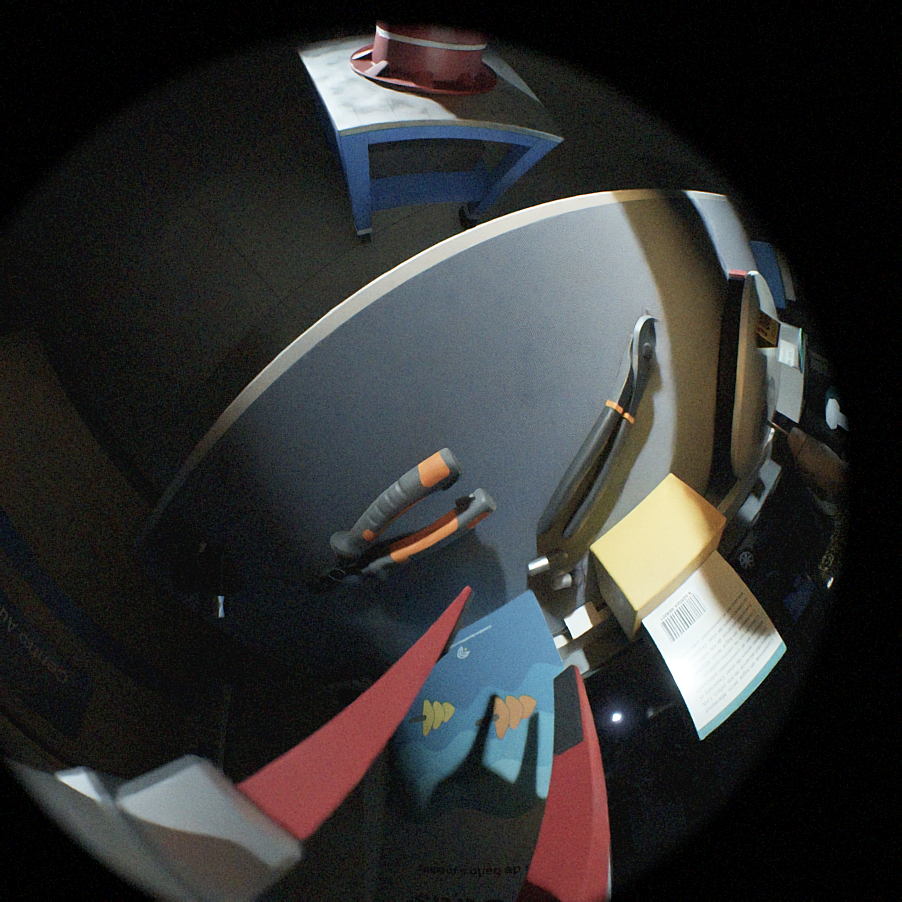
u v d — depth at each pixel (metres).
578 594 0.296
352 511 0.211
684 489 0.172
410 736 0.218
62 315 0.390
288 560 0.238
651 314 0.117
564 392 0.162
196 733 0.343
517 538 0.232
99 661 0.351
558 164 0.274
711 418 0.158
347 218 0.465
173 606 0.693
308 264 0.534
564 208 0.088
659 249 0.079
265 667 0.757
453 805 0.117
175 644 0.618
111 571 0.537
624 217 0.074
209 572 0.201
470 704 0.208
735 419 0.109
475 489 0.203
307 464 0.189
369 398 0.166
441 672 0.271
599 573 0.253
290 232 0.475
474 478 0.198
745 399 0.089
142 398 0.674
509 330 0.142
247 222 0.435
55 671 0.199
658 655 0.142
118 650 0.426
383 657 0.346
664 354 0.134
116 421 0.701
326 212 0.450
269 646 0.333
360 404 0.168
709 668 0.076
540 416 0.172
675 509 0.174
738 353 0.074
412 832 0.105
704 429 0.166
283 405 0.166
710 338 0.108
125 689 0.373
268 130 0.226
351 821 0.241
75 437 0.537
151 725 0.365
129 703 0.355
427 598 0.271
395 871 0.064
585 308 0.128
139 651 0.490
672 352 0.130
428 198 0.318
